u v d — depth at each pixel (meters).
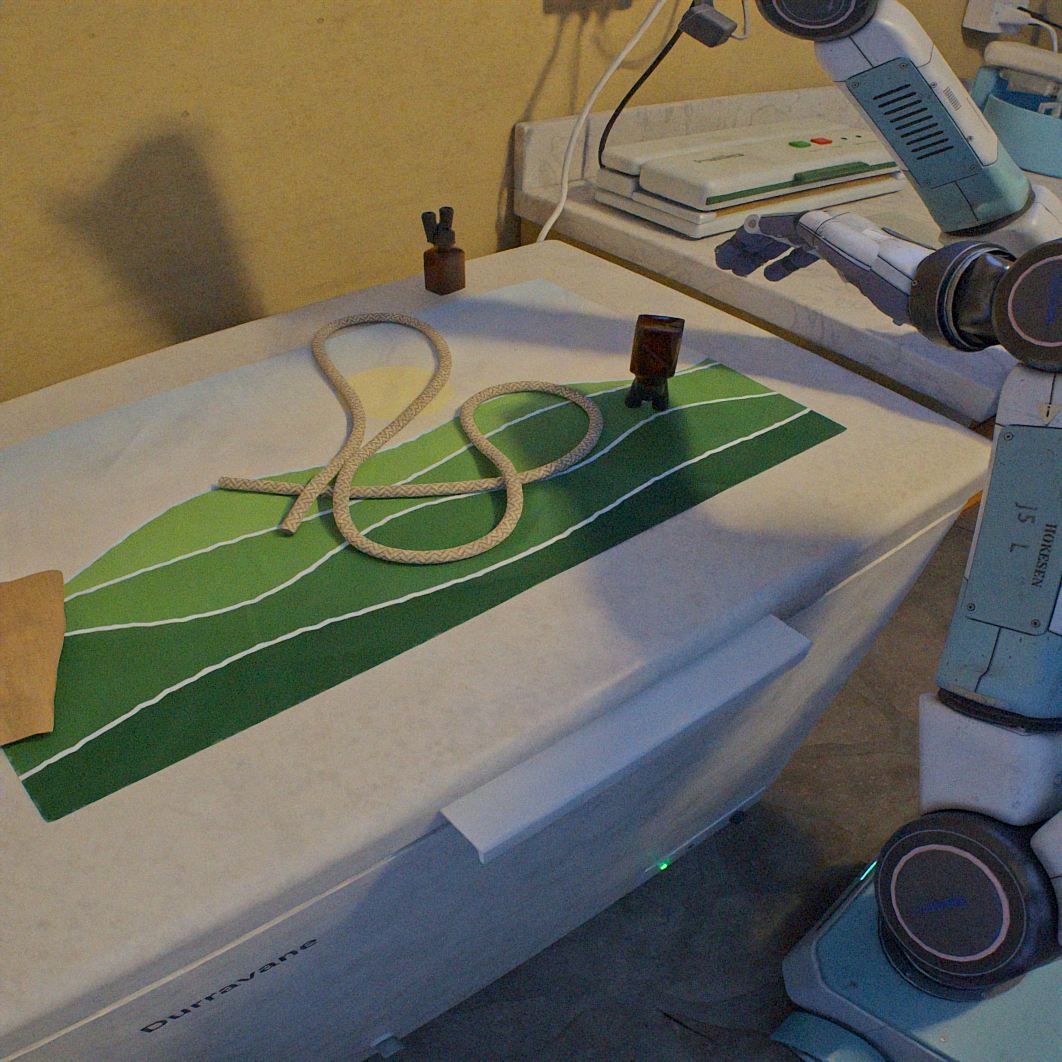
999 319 0.346
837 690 0.930
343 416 0.634
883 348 0.703
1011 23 1.140
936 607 1.592
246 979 0.450
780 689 0.729
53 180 0.636
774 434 0.633
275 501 0.560
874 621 0.777
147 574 0.509
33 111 0.582
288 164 0.759
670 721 0.464
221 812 0.394
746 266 0.534
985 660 0.361
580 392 0.665
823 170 0.843
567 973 1.075
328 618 0.487
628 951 1.100
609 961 1.089
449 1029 1.013
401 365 0.689
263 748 0.423
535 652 0.474
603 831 0.714
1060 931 0.309
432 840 0.460
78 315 0.742
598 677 0.463
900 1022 0.837
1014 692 0.346
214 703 0.441
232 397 0.651
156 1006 0.402
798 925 1.129
